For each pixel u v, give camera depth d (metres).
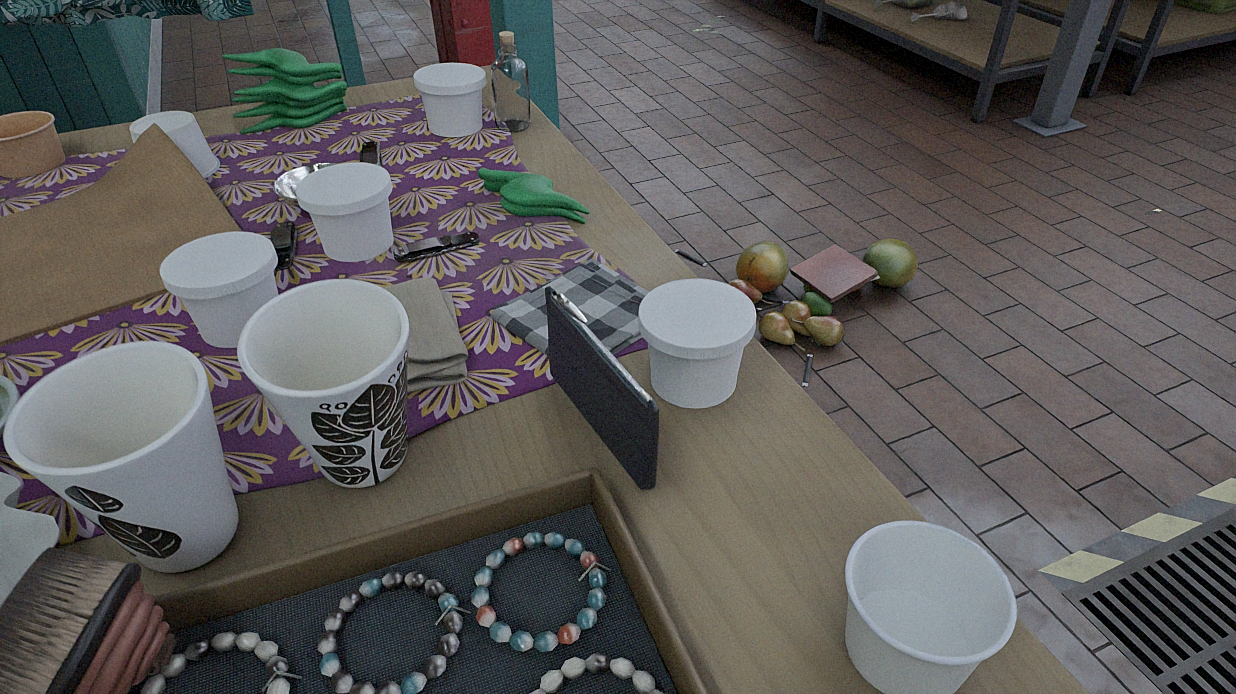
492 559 0.409
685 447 0.495
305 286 0.432
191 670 0.373
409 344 0.559
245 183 0.777
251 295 0.558
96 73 2.476
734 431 0.505
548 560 0.419
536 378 0.546
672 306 0.511
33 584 0.309
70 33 2.391
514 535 0.432
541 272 0.649
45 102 2.464
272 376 0.424
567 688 0.364
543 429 0.508
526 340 0.574
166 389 0.412
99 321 0.602
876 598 0.403
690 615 0.403
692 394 0.513
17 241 0.687
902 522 0.383
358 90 0.967
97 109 2.532
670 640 0.359
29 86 2.423
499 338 0.581
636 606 0.397
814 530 0.444
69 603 0.311
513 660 0.375
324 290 0.437
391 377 0.406
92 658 0.312
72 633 0.307
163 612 0.380
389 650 0.380
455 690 0.364
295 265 0.661
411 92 0.961
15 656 0.300
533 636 0.385
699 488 0.469
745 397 0.530
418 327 0.573
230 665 0.374
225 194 0.760
